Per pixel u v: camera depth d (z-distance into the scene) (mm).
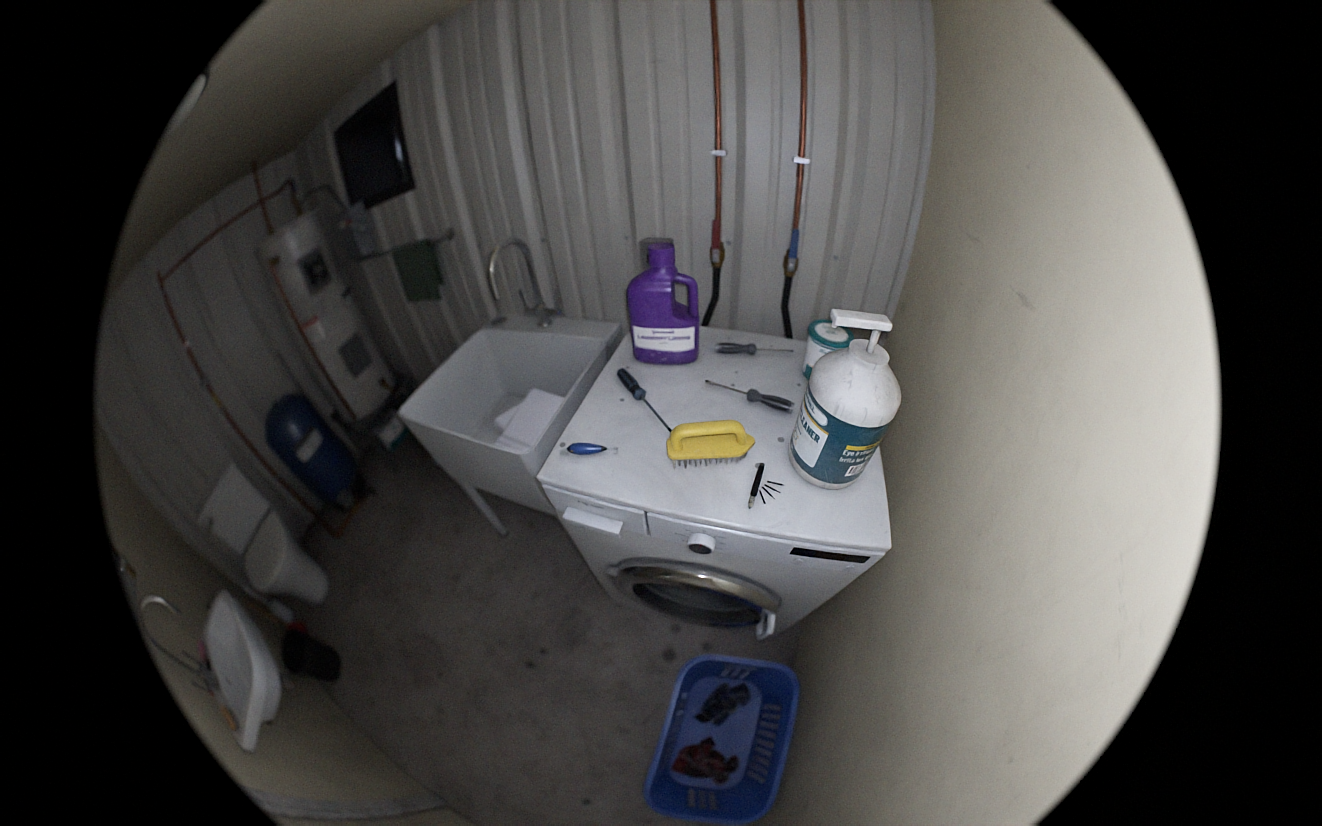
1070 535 162
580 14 474
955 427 481
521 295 1121
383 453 1670
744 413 715
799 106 559
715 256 842
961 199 423
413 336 1585
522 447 942
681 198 819
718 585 672
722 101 616
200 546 529
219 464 772
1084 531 140
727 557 634
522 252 1065
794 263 791
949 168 439
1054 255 204
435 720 812
